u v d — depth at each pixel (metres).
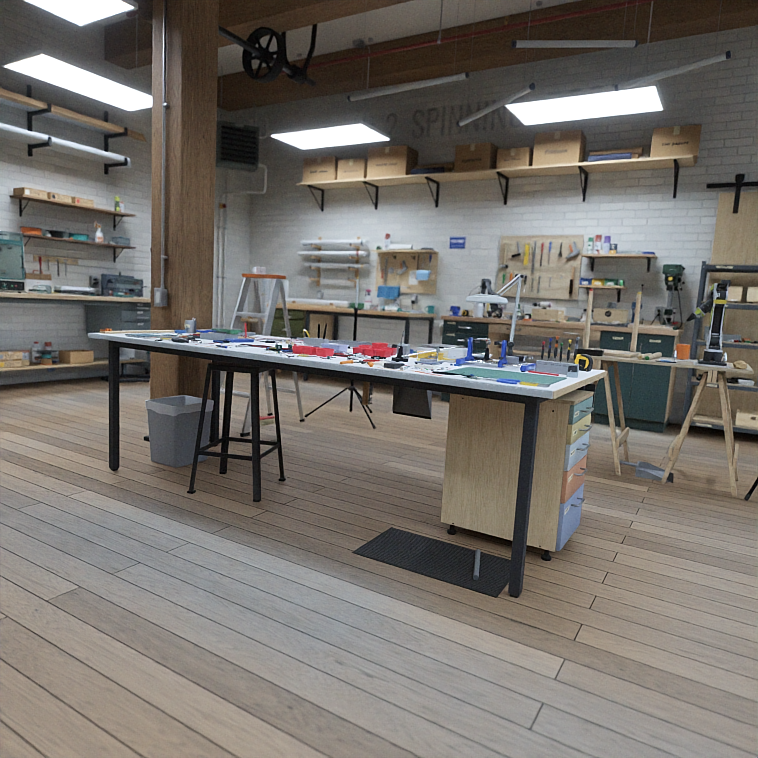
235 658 1.605
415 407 3.078
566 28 5.135
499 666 1.637
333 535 2.481
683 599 2.090
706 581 2.245
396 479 3.321
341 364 2.244
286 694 1.471
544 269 6.108
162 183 3.563
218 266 7.756
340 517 2.691
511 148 5.889
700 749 1.363
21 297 5.004
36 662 1.540
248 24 5.132
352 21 5.683
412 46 5.195
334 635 1.742
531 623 1.871
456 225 6.613
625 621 1.916
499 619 1.885
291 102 7.673
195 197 3.617
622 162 5.362
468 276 6.587
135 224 6.668
